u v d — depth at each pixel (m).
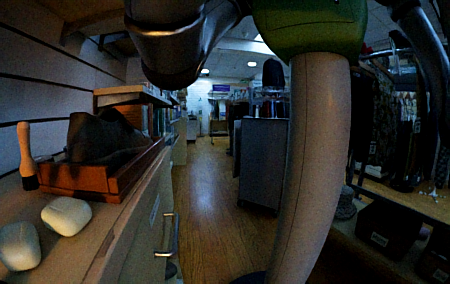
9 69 0.102
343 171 0.295
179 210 1.460
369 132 0.599
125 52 0.731
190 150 4.153
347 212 0.717
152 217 0.229
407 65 1.627
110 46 0.580
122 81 0.811
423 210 0.735
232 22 0.326
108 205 0.144
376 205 0.621
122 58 0.742
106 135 0.197
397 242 0.309
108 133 0.203
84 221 0.095
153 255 0.195
